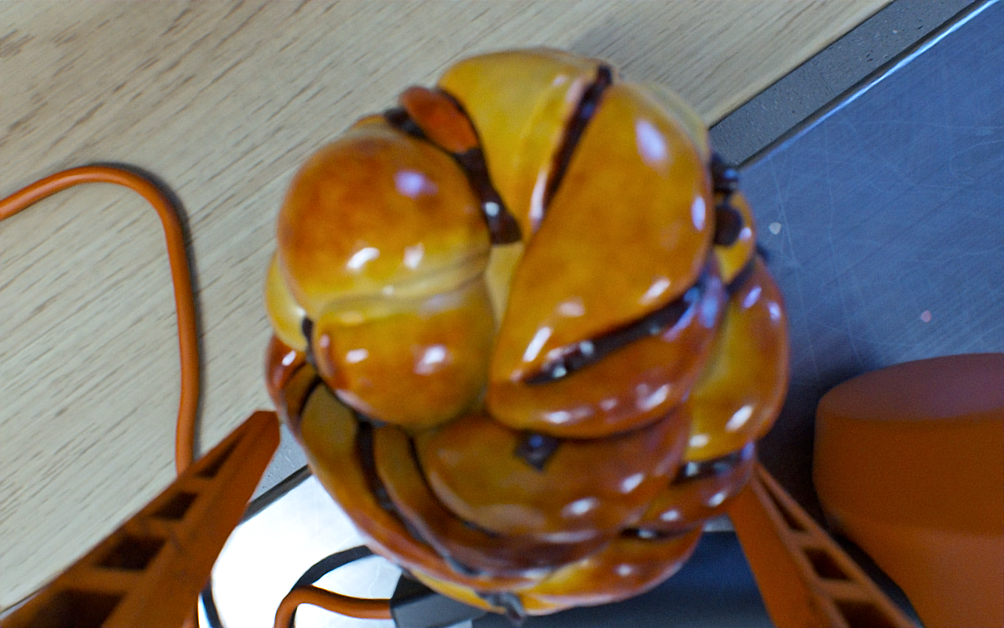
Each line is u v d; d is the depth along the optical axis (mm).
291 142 193
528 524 69
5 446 190
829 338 194
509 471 69
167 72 194
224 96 194
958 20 199
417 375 75
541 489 67
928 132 196
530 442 66
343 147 75
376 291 73
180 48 194
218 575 189
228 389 191
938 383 154
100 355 191
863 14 198
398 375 74
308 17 195
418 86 87
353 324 73
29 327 191
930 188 196
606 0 196
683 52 196
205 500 80
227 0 194
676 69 196
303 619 189
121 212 192
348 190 71
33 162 192
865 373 182
